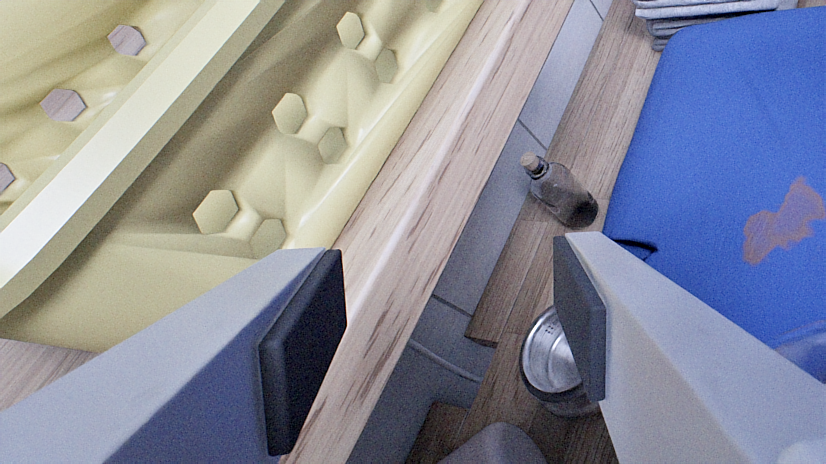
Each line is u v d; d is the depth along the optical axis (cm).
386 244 17.3
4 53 20.7
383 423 52.1
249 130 15.5
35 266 11.9
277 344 6.1
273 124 16.0
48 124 21.5
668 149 54.8
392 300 17.4
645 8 65.1
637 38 73.3
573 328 8.3
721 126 57.2
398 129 19.5
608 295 7.1
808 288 47.4
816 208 50.3
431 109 20.0
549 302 57.4
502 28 21.0
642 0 64.0
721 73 59.0
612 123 67.1
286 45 16.0
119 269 13.6
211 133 14.7
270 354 6.1
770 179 53.4
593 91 71.1
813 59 56.6
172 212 14.3
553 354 53.5
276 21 15.7
